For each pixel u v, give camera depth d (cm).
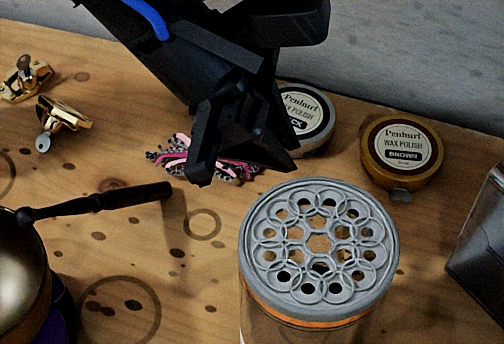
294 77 74.5
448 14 60.8
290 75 74.5
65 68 73.8
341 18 65.9
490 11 58.7
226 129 44.9
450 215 62.1
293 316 40.4
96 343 55.1
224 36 44.8
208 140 45.1
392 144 63.9
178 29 42.3
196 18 43.3
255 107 46.3
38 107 66.8
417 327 55.6
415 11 62.0
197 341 55.3
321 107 66.6
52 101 68.1
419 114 72.2
